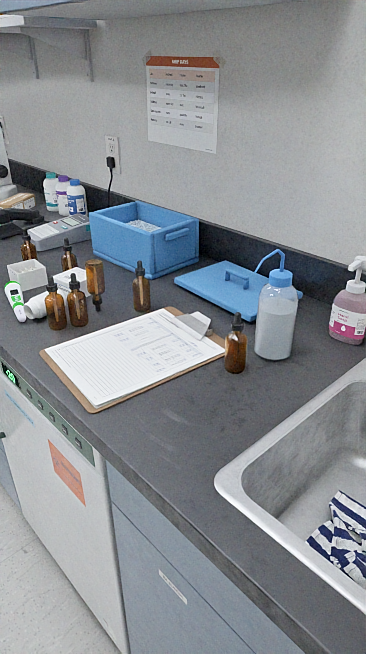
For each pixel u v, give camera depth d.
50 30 1.322
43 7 1.013
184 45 1.139
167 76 1.215
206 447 0.671
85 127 1.577
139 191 1.479
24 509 1.441
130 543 0.825
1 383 1.096
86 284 1.082
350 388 0.805
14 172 2.062
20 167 1.999
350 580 0.498
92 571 1.081
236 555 0.525
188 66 1.151
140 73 1.288
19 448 1.196
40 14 1.147
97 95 1.466
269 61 0.985
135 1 0.892
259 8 0.960
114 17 1.236
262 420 0.721
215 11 1.040
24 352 0.889
